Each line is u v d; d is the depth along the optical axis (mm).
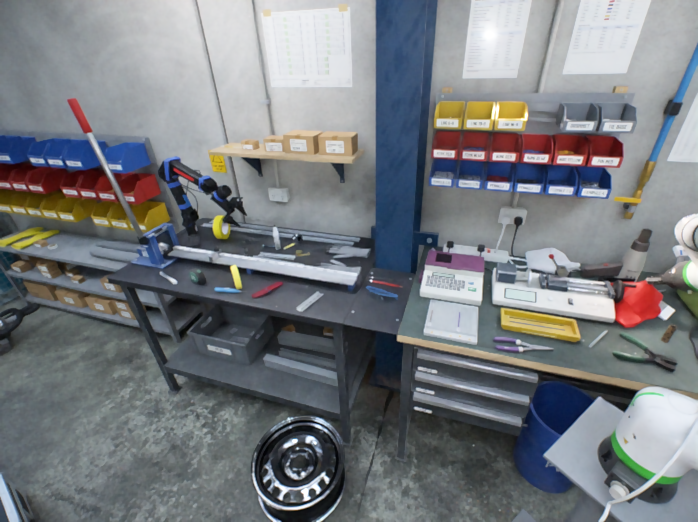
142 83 1932
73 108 1378
